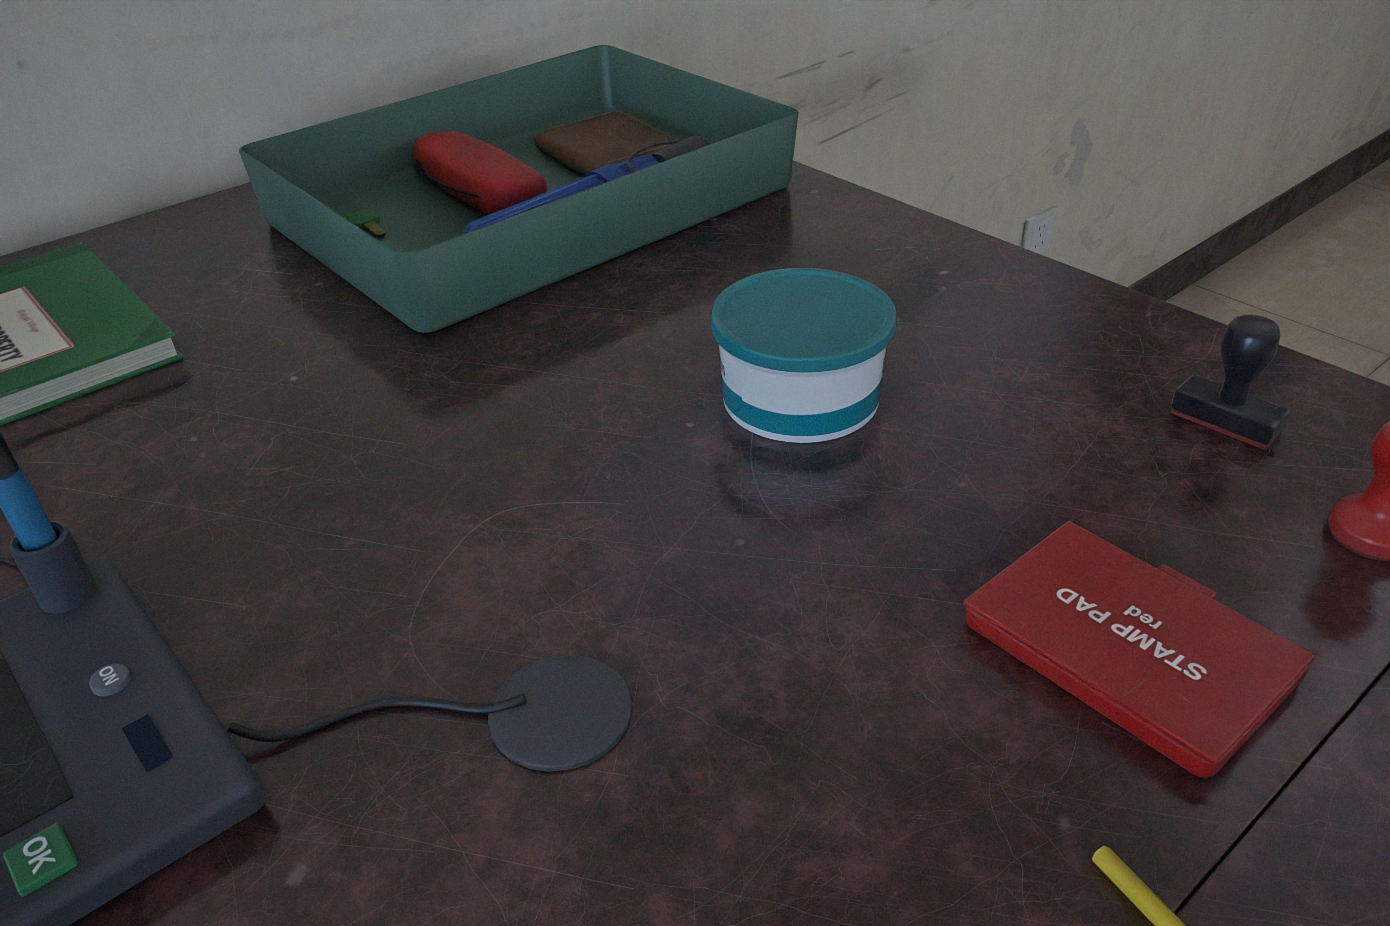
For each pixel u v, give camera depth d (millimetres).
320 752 481
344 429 676
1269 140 2475
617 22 1194
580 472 634
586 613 543
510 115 1029
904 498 605
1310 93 2509
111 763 453
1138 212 2208
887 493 609
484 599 553
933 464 628
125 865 419
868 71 1495
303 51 989
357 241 763
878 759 468
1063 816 443
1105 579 526
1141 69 1969
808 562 567
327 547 589
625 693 497
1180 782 454
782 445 648
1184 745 451
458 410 689
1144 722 464
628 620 538
